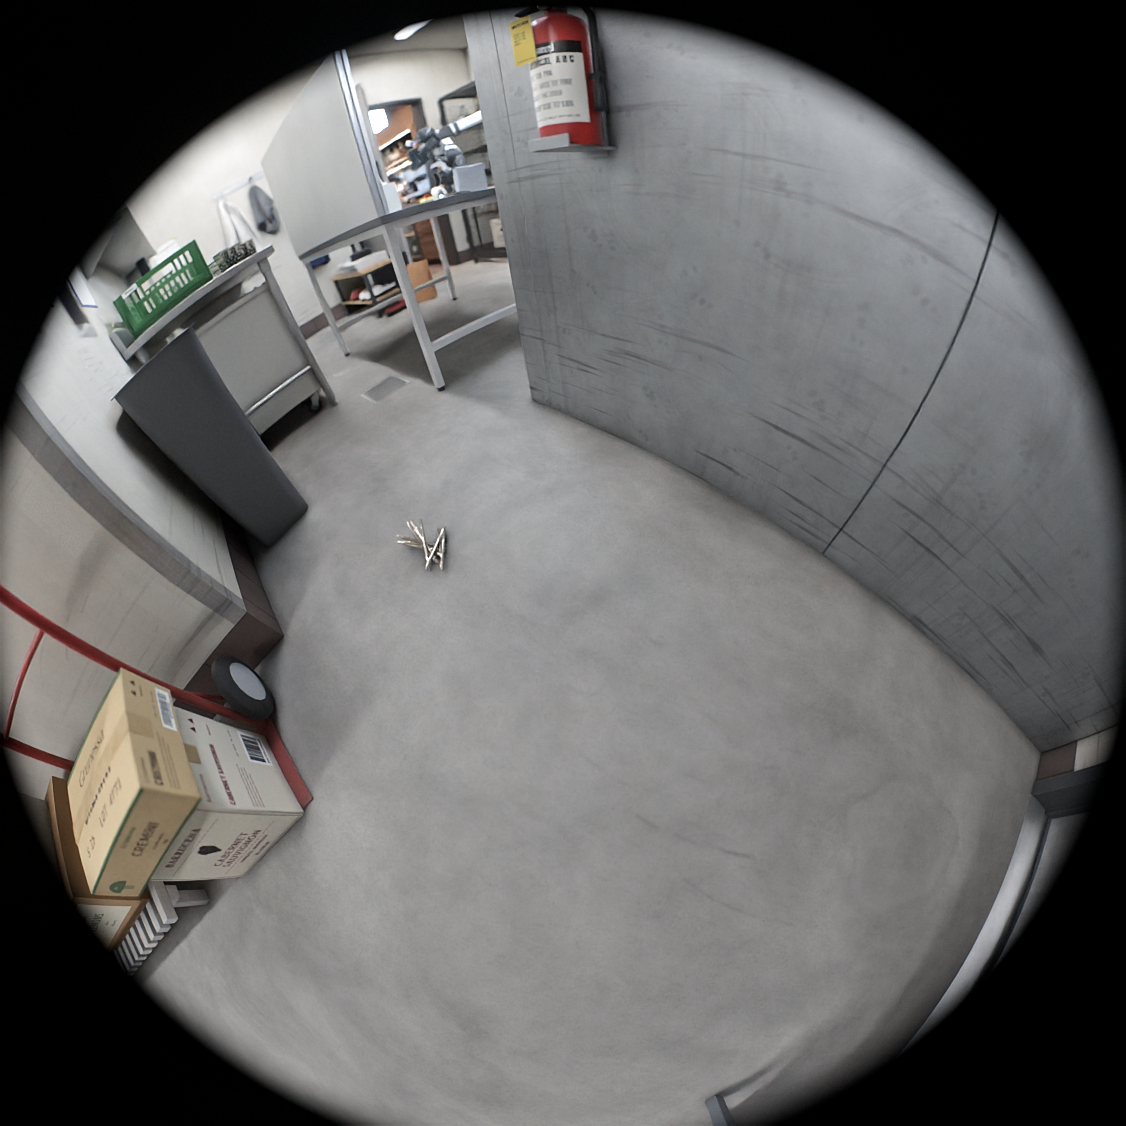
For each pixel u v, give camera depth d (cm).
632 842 57.8
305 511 111.2
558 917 51.4
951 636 60.0
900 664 65.6
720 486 95.3
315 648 84.5
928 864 40.2
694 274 55.2
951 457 40.7
